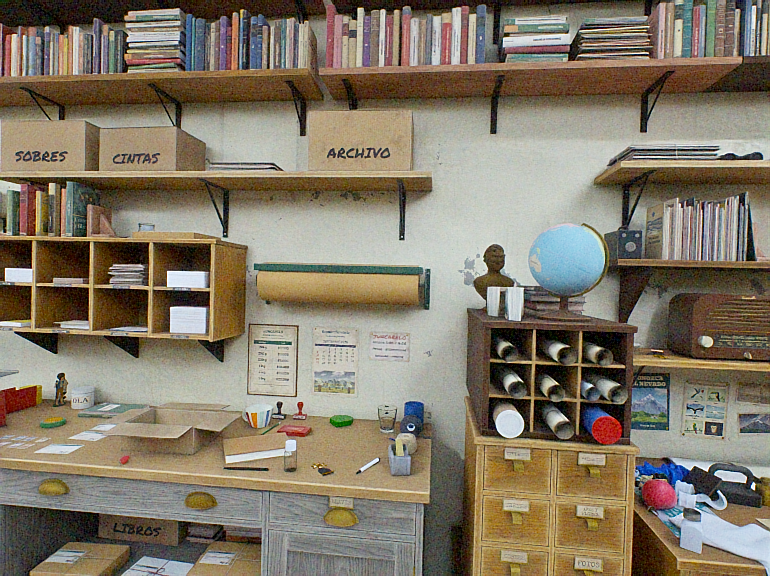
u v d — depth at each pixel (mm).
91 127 1772
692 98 1700
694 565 1078
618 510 1164
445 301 1818
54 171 1740
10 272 1807
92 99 1913
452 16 1604
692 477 1467
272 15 1870
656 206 1554
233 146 1913
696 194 1703
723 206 1484
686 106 1703
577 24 1745
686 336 1504
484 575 1206
